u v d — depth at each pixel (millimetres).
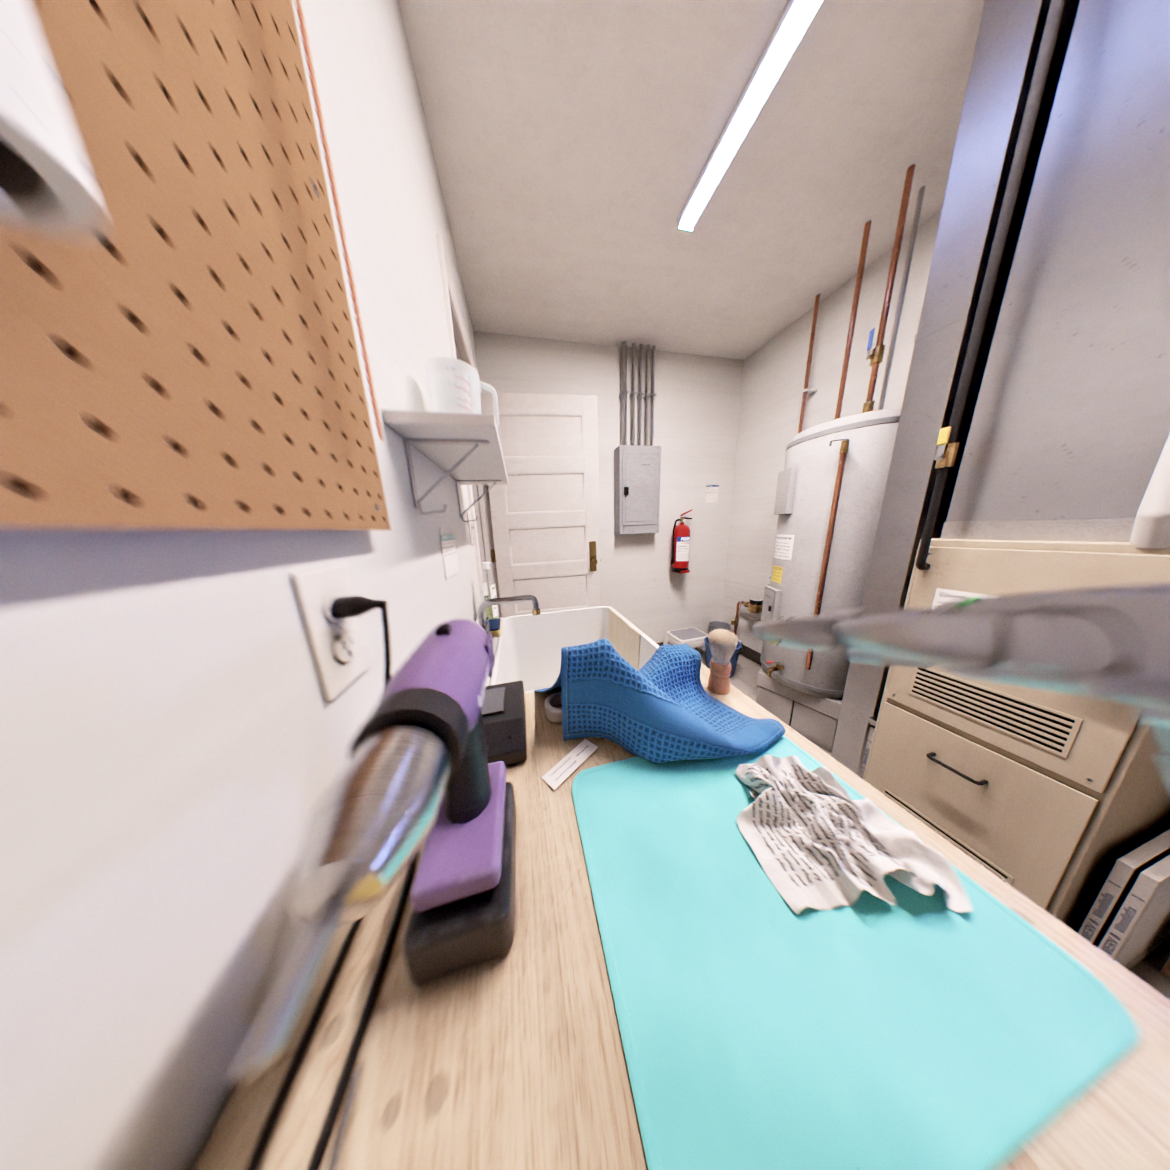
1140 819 677
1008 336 707
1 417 87
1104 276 589
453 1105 140
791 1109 134
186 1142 131
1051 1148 124
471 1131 134
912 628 81
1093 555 595
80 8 112
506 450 1810
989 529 759
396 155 554
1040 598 77
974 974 171
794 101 858
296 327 216
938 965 175
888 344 1382
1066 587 627
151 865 127
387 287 454
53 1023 99
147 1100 120
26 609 101
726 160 956
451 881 177
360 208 383
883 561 981
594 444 1881
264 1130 133
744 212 1160
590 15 698
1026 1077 139
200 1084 138
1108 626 73
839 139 949
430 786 105
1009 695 713
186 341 140
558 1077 146
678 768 325
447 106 835
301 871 78
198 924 142
